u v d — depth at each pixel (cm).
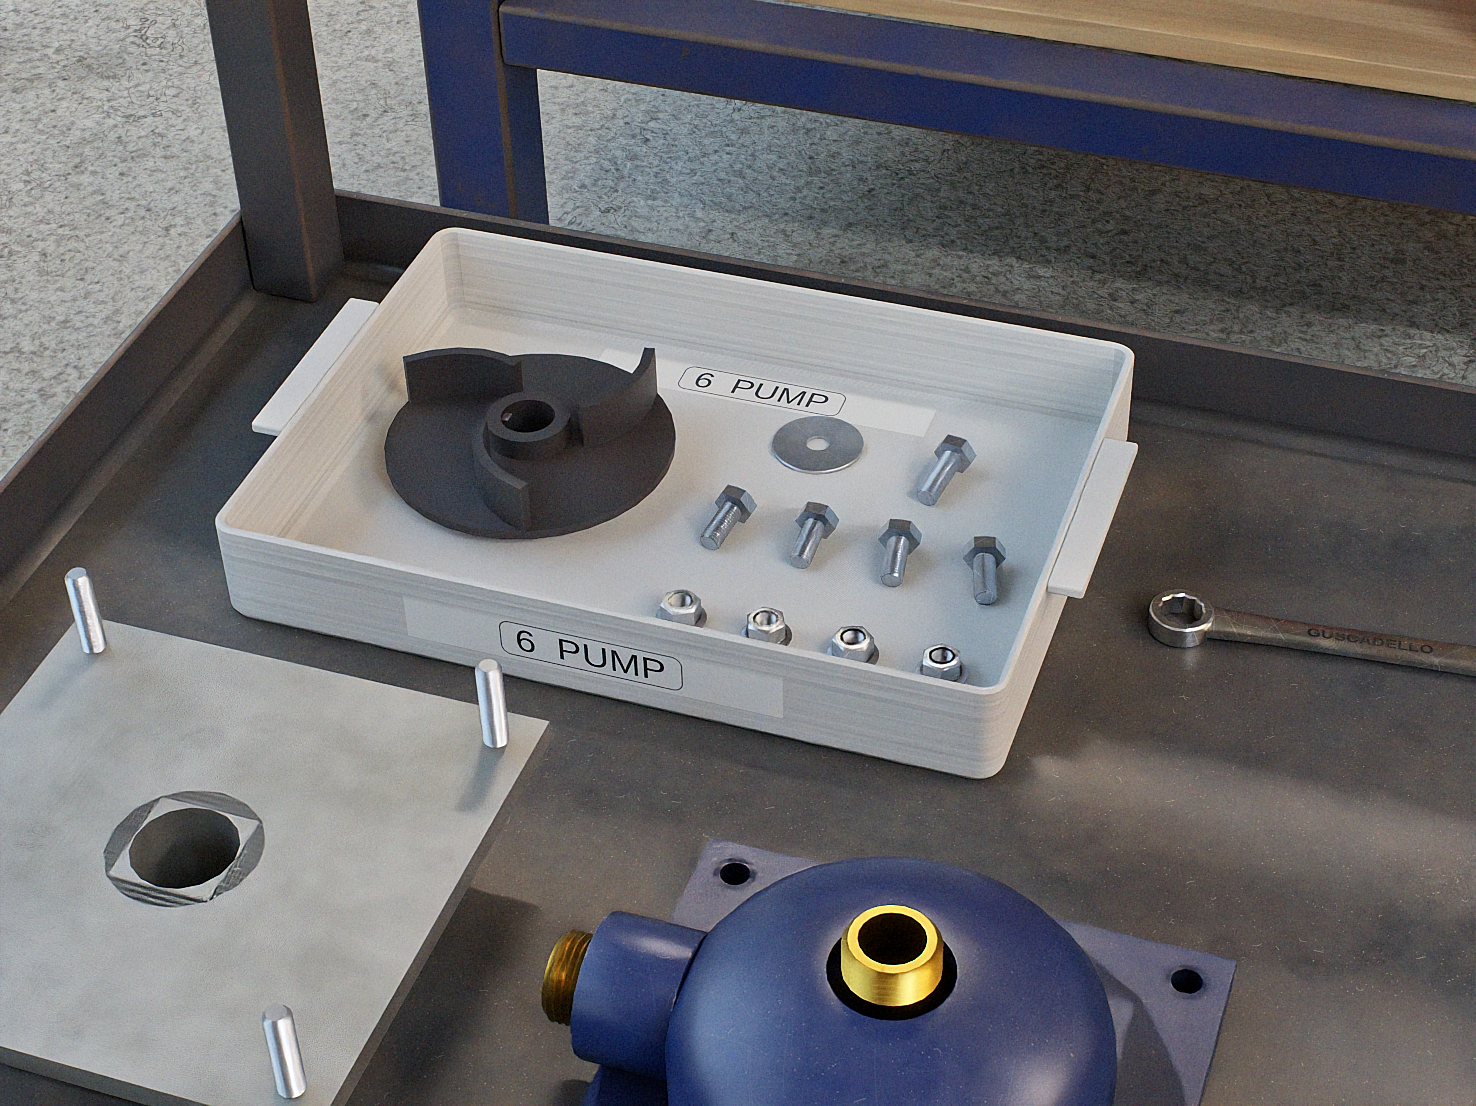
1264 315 126.3
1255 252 130.4
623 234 133.1
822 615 88.0
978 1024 66.8
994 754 81.6
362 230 104.0
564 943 72.2
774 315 97.3
